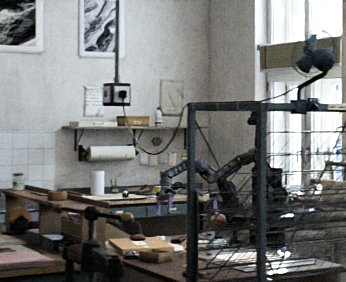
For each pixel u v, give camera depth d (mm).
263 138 3119
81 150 7879
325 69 3081
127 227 5408
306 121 7459
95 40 8032
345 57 6801
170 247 4467
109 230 5067
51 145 7753
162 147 8377
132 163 8195
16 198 5287
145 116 8023
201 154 8613
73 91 7898
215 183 5224
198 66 8632
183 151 8502
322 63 3064
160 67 8397
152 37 8362
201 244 4684
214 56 8596
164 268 4013
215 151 8527
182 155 8492
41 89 7733
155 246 4482
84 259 3706
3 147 7514
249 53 8032
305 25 7490
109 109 8087
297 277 3841
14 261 3995
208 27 8712
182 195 7850
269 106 3139
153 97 8343
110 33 8117
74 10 7933
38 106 7712
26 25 7676
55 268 4064
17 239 4868
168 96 8431
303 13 7521
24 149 7616
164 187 5132
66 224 5500
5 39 7567
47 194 4636
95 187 7753
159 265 4094
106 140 8058
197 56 8630
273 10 7960
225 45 8416
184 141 8505
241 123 8119
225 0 8440
